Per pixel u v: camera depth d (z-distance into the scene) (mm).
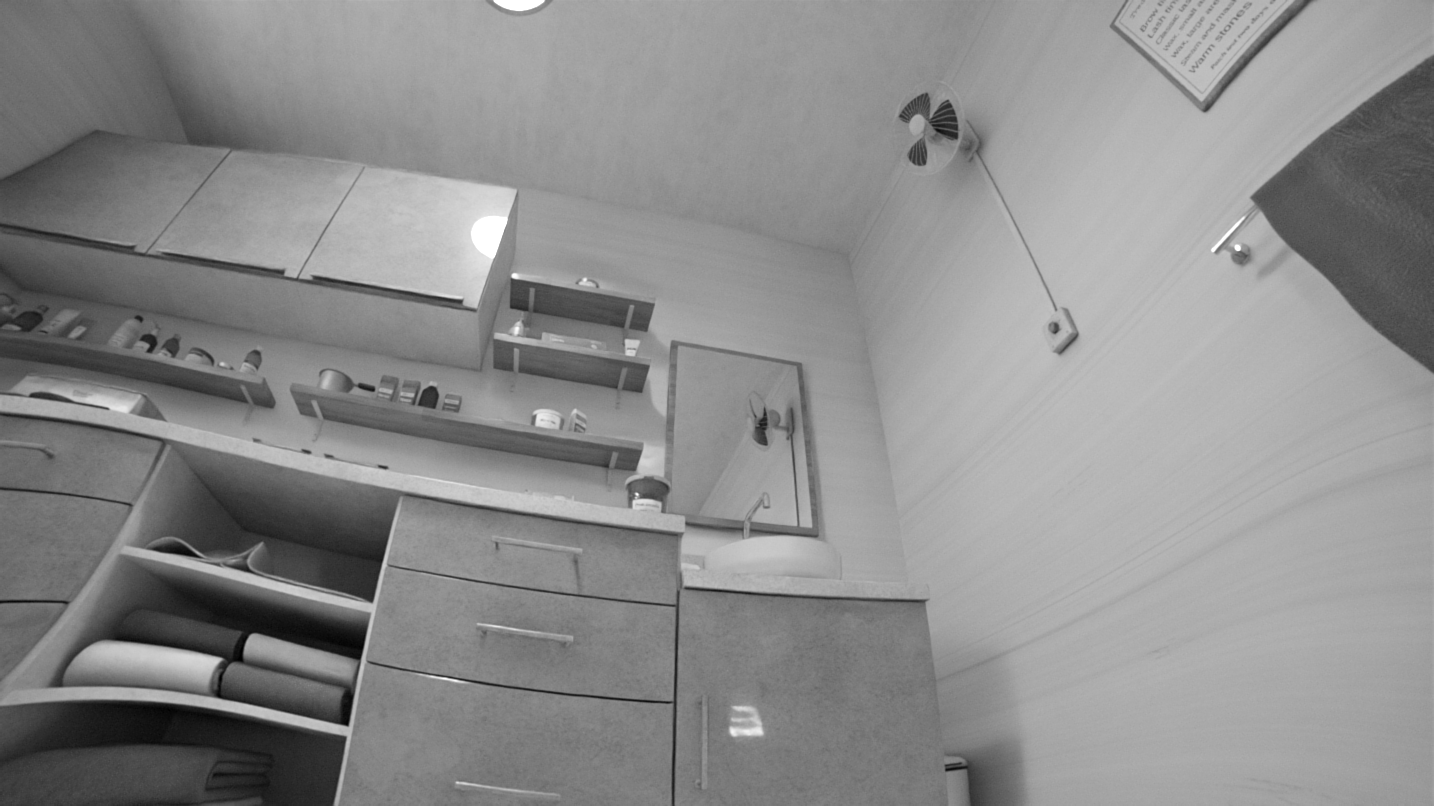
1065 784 1100
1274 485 827
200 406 1666
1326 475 755
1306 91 851
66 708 908
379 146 2473
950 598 1734
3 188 1579
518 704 1034
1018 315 1662
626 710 1080
